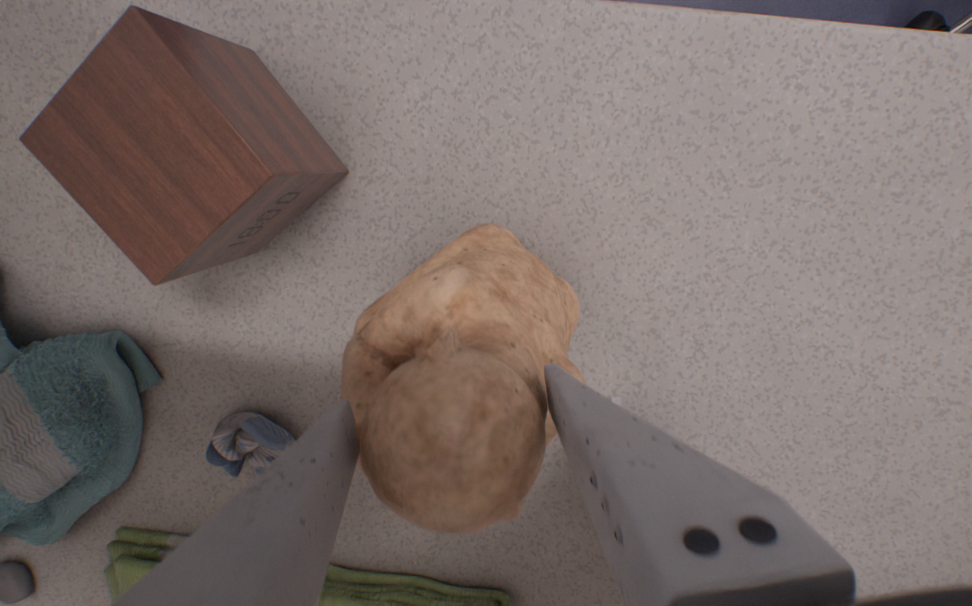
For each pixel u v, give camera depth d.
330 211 0.239
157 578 0.071
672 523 0.067
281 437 0.264
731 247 0.223
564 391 0.113
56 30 0.229
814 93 0.202
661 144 0.214
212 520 0.084
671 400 0.248
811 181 0.212
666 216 0.223
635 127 0.213
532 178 0.224
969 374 0.228
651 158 0.216
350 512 0.290
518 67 0.212
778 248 0.221
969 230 0.210
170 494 0.301
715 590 0.057
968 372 0.227
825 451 0.246
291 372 0.267
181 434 0.287
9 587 0.323
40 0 0.226
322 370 0.265
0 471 0.242
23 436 0.241
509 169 0.224
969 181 0.205
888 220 0.213
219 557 0.074
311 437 0.109
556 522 0.276
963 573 0.257
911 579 0.262
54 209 0.255
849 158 0.208
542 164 0.222
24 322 0.277
